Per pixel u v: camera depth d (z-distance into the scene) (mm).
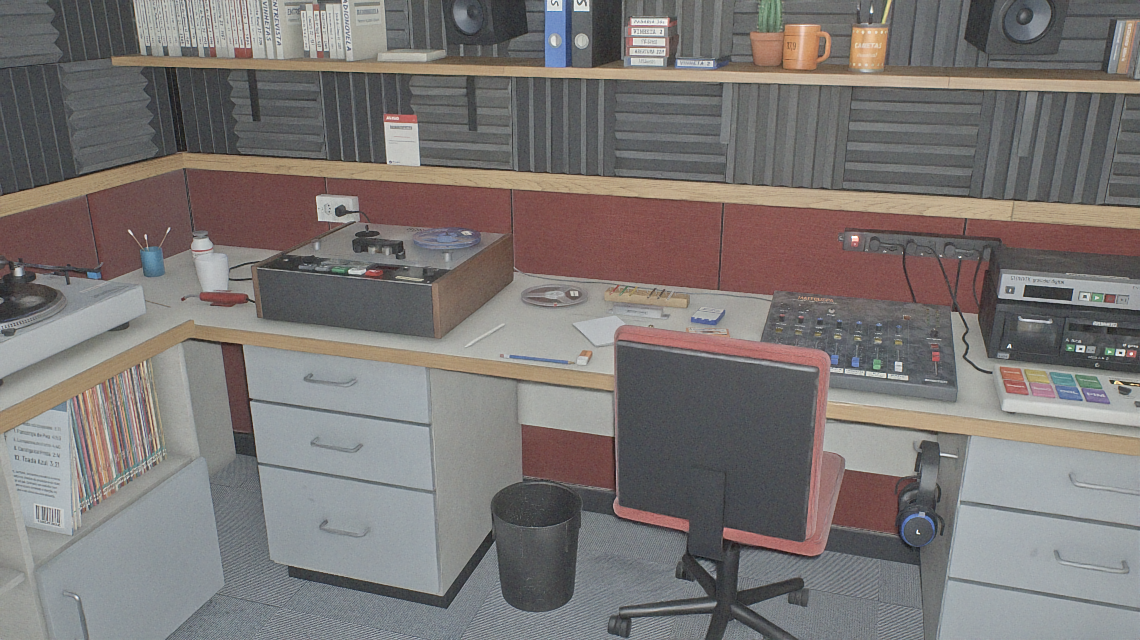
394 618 2448
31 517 2047
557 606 2480
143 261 2681
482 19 2320
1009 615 1948
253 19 2485
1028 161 2246
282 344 2249
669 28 2214
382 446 2298
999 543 1904
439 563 2381
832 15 2268
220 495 3037
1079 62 2144
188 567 2341
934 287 2404
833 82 2051
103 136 2674
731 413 1851
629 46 2235
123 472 2213
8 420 1767
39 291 2063
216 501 3002
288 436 2377
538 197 2652
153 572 2221
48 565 1926
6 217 2382
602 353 2134
